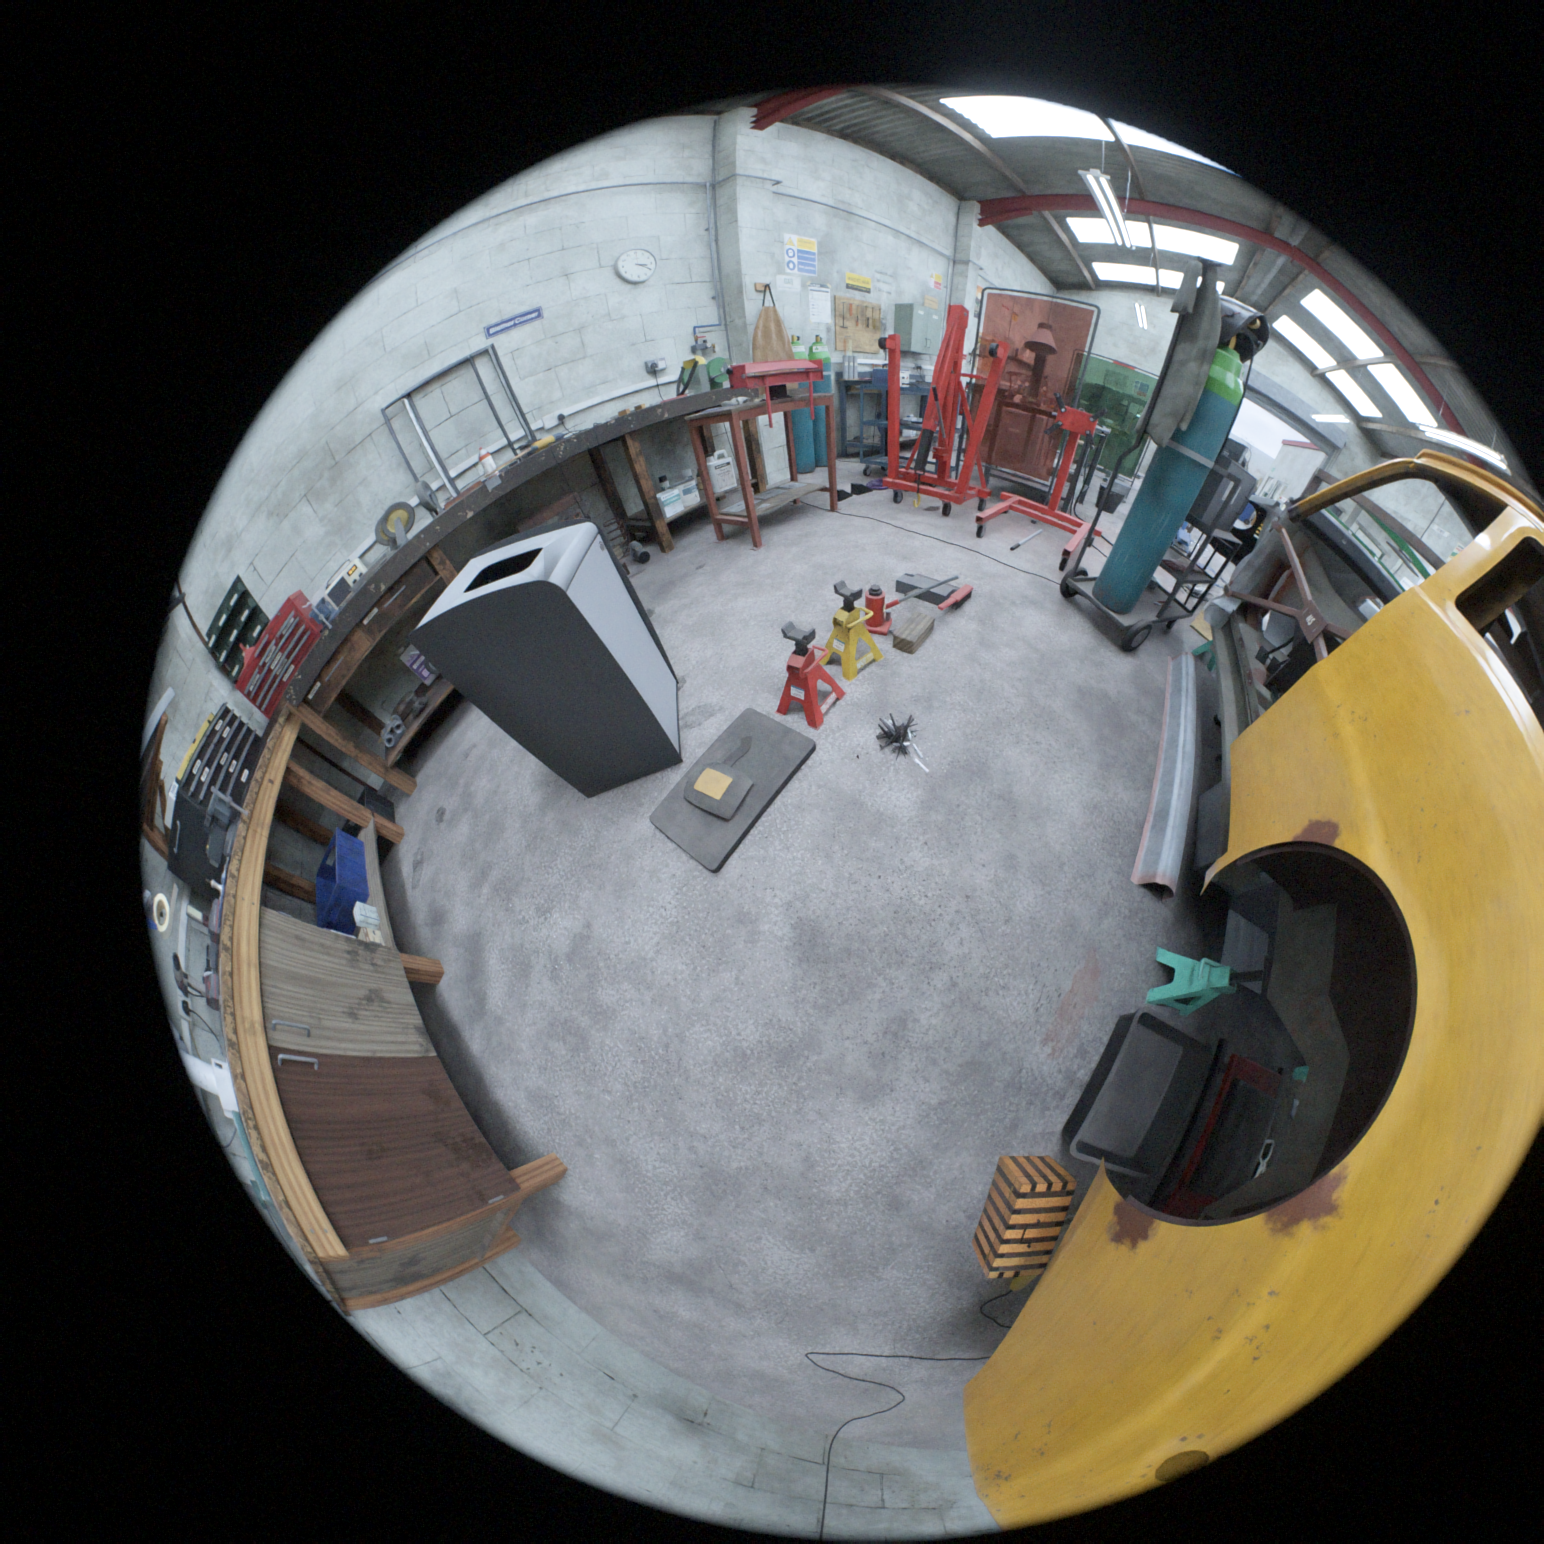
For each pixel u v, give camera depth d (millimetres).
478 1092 545
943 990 817
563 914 847
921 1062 740
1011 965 842
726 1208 537
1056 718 1192
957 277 1351
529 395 610
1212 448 545
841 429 2559
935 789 1053
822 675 1071
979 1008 797
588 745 826
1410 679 159
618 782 1010
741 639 1338
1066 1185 475
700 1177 572
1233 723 849
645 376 1036
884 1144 647
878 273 1087
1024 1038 761
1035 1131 649
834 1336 335
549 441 821
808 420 2053
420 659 943
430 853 882
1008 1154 625
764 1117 665
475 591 404
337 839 484
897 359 1171
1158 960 823
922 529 1858
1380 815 209
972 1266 468
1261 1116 460
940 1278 452
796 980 820
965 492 1811
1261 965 792
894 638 1268
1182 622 1631
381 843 804
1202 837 959
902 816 1014
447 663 414
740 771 1029
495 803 997
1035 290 1931
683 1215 509
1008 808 1032
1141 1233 207
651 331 769
